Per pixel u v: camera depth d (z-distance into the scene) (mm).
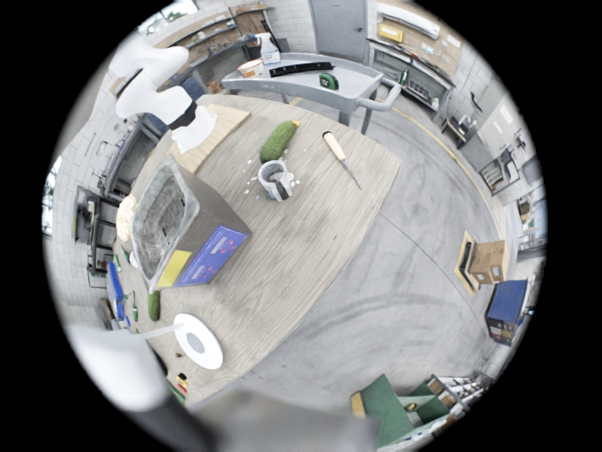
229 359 285
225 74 1538
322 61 464
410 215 1030
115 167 686
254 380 934
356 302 987
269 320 296
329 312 1002
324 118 367
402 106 1232
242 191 356
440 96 798
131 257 299
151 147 1432
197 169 393
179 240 151
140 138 1126
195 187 210
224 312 311
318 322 997
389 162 320
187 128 332
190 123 324
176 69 137
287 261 314
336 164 336
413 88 990
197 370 282
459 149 1007
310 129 365
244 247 331
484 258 512
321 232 315
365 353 879
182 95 231
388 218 1057
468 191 923
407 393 572
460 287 792
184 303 329
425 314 847
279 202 338
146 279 149
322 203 325
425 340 774
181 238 152
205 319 313
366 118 702
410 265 965
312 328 994
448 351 607
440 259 913
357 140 341
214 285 326
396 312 913
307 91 386
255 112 410
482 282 531
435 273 902
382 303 951
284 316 294
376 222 1067
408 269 963
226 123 405
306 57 471
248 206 347
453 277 842
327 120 365
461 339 578
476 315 581
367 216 307
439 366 571
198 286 331
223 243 256
